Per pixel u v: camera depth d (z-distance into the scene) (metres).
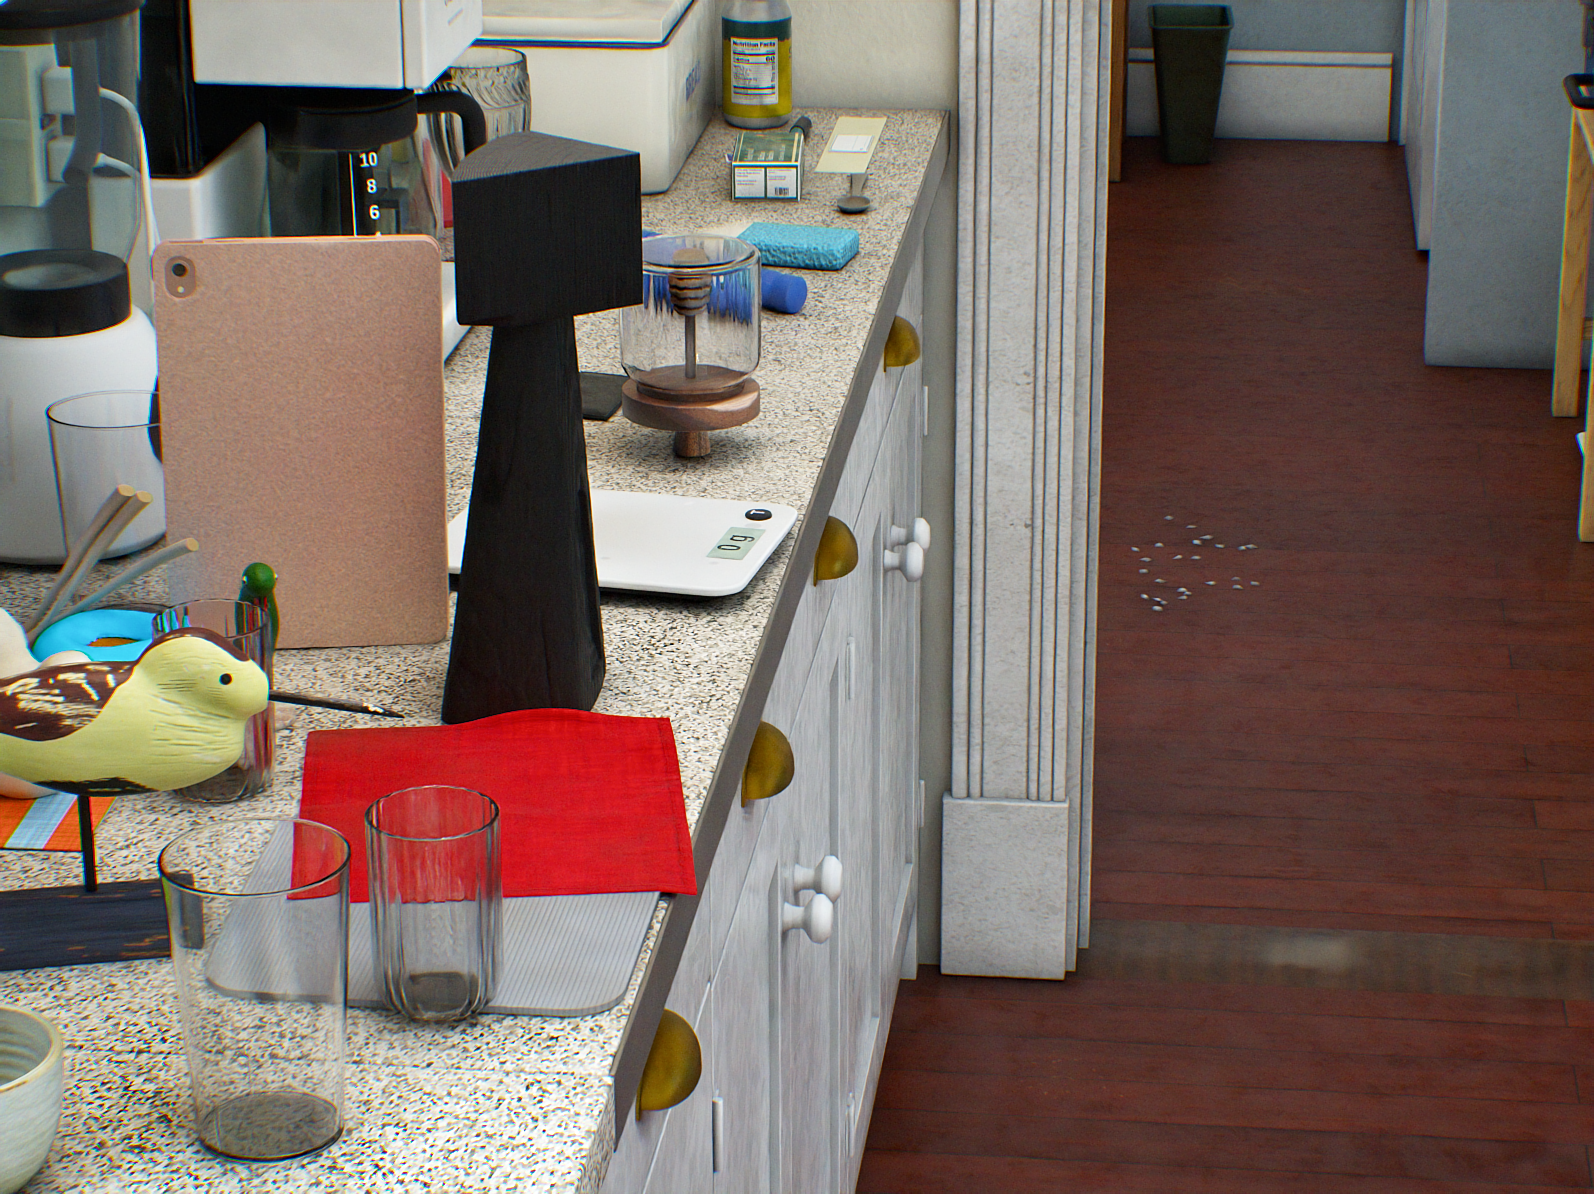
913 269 3.624
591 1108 1.806
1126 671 4.819
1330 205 6.970
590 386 2.856
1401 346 6.137
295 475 2.328
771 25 3.602
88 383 2.473
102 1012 1.903
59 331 2.475
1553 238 5.941
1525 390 5.914
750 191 3.382
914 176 3.469
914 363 3.677
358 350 2.305
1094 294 3.812
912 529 3.481
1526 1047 3.853
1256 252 6.671
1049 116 3.689
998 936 3.987
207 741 1.934
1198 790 4.465
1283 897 4.189
